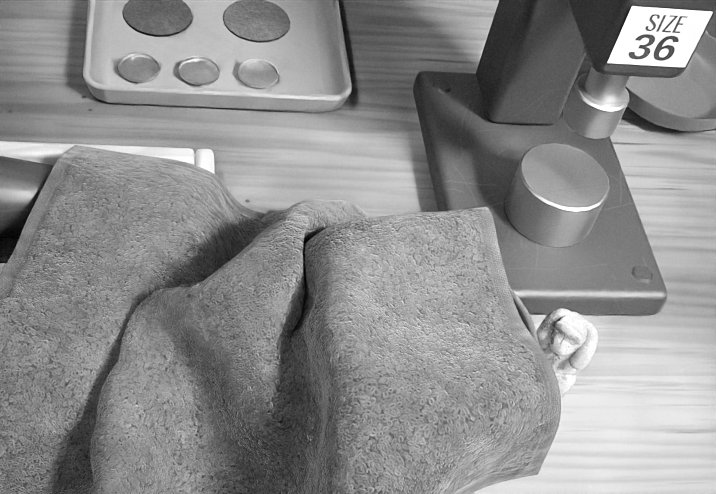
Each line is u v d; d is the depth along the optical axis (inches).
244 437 17.09
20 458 17.47
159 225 19.81
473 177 22.91
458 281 16.85
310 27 26.31
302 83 24.92
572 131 24.41
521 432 15.64
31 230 19.13
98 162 20.57
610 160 23.98
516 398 15.42
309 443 16.66
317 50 25.78
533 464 16.37
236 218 21.66
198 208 20.51
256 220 21.92
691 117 26.53
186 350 17.71
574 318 19.18
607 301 21.47
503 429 15.37
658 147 25.76
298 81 24.94
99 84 22.99
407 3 27.86
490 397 15.28
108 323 18.15
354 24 26.93
